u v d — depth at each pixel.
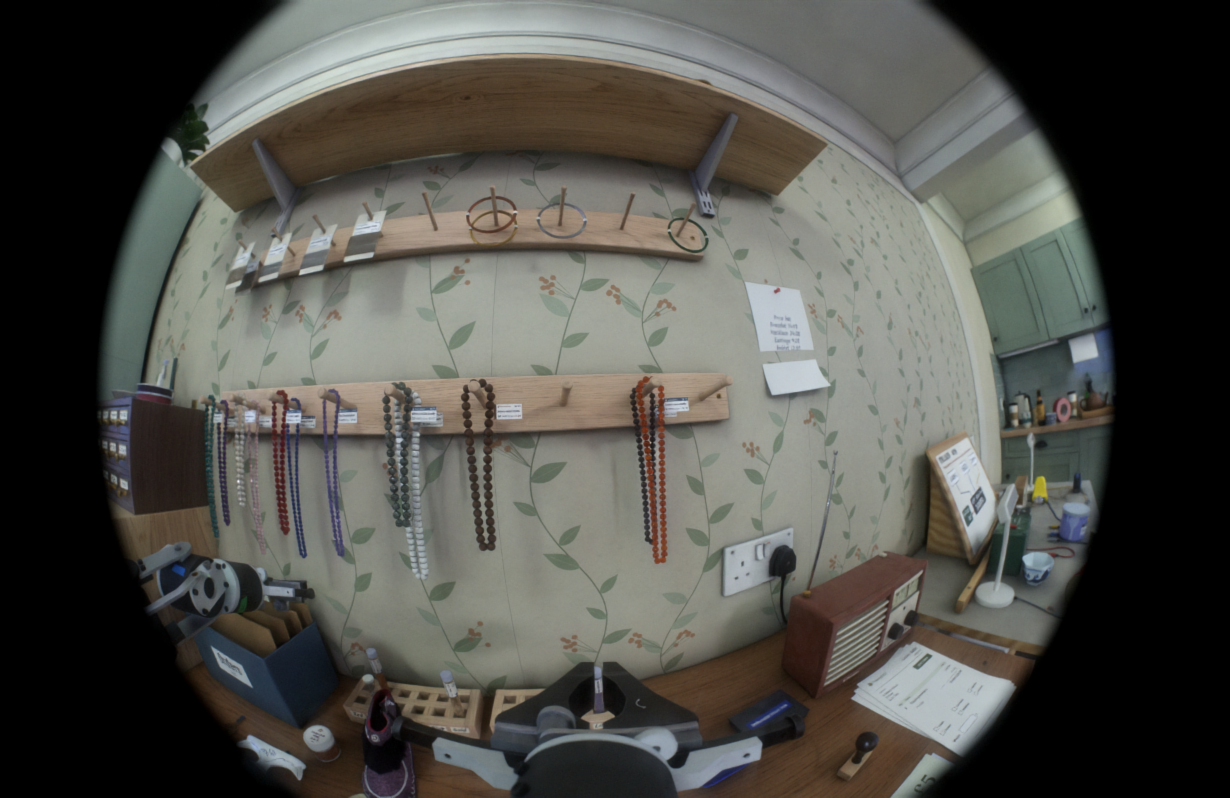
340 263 0.342
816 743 0.144
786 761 0.136
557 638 0.338
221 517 0.229
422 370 0.360
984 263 0.999
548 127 0.389
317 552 0.282
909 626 0.243
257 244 0.308
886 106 0.640
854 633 0.238
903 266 0.697
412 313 0.368
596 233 0.424
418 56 0.434
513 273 0.406
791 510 0.440
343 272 0.350
